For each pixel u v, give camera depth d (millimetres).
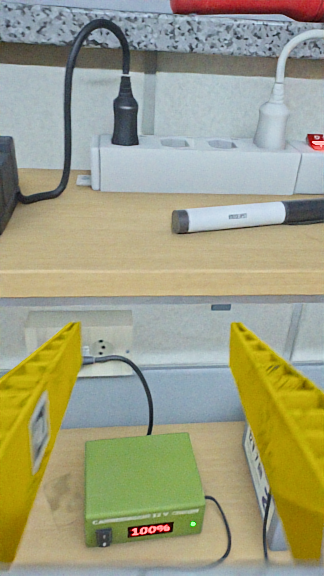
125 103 373
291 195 415
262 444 122
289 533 97
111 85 418
